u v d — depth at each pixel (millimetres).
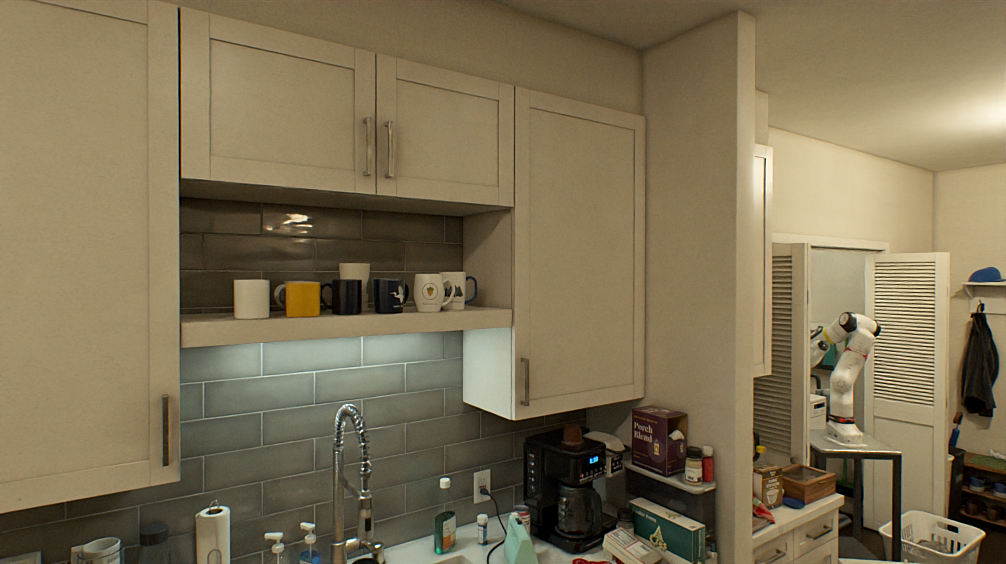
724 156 1805
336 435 1669
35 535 1345
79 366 1134
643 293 2079
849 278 4262
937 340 3653
